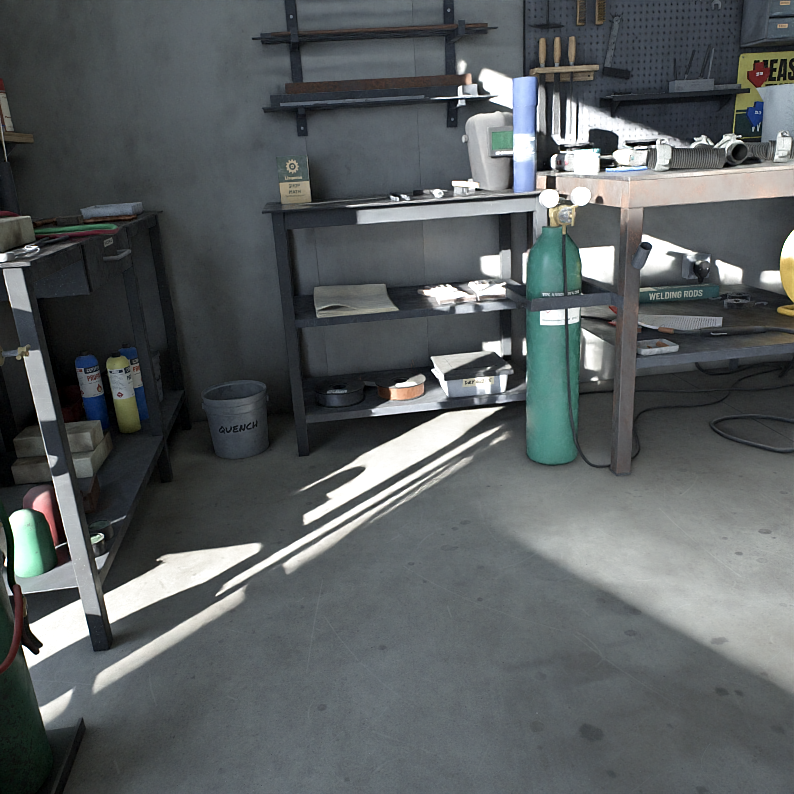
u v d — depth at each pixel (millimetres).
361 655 1579
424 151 2869
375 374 3053
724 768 1240
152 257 2851
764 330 2387
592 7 2770
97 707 1476
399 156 2862
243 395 2822
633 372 2236
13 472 2113
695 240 3148
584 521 2078
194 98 2692
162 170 2755
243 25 2639
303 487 2408
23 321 1395
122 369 2426
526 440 2512
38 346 1414
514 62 2811
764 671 1457
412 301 2686
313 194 2861
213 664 1581
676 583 1762
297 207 2418
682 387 3133
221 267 2900
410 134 2841
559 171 2740
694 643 1550
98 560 1687
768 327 2390
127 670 1579
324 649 1606
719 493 2189
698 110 2951
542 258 2236
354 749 1330
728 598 1693
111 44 2599
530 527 2064
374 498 2299
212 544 2083
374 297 2765
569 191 2492
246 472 2554
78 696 1510
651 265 3156
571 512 2133
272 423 3017
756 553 1866
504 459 2525
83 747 1375
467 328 3128
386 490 2349
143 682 1539
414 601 1758
